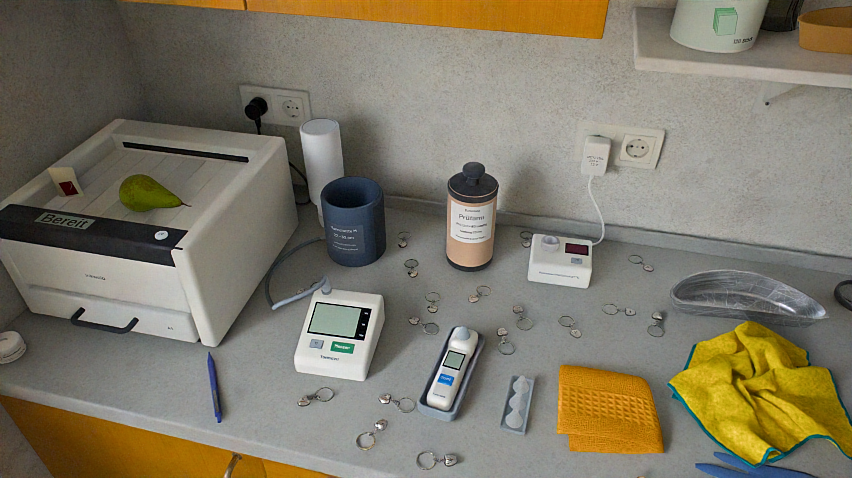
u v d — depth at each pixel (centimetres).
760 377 89.5
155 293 92.8
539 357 96.7
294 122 124.7
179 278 89.4
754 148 104.6
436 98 114.2
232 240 97.8
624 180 114.6
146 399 90.8
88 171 109.2
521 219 122.6
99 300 97.1
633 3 95.5
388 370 94.8
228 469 91.5
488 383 92.7
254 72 120.9
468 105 113.4
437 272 113.1
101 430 100.4
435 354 97.3
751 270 112.9
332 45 113.0
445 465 81.5
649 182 113.5
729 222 114.4
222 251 95.2
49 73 106.4
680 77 100.6
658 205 116.0
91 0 113.1
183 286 90.2
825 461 81.9
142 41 123.2
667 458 82.5
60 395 91.6
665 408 88.9
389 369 95.0
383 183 129.5
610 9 96.9
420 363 95.9
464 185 105.3
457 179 106.8
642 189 114.8
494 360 96.3
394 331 101.4
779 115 100.2
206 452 95.6
